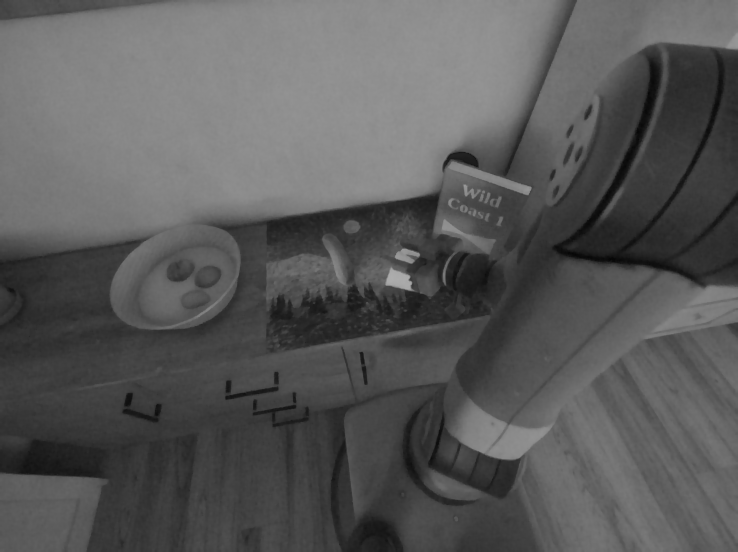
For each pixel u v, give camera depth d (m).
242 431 1.349
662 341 1.485
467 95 0.724
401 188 0.918
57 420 0.825
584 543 1.104
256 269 0.825
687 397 1.347
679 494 1.167
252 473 1.263
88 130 0.652
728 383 1.371
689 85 0.117
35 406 0.725
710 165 0.116
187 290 0.738
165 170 0.752
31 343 0.735
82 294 0.805
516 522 0.498
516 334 0.233
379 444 0.566
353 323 0.727
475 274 0.497
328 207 0.932
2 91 0.575
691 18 0.419
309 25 0.570
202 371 0.719
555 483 1.202
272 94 0.654
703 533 1.104
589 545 1.100
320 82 0.650
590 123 0.148
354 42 0.603
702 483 1.182
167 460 1.301
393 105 0.715
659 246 0.139
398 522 0.504
